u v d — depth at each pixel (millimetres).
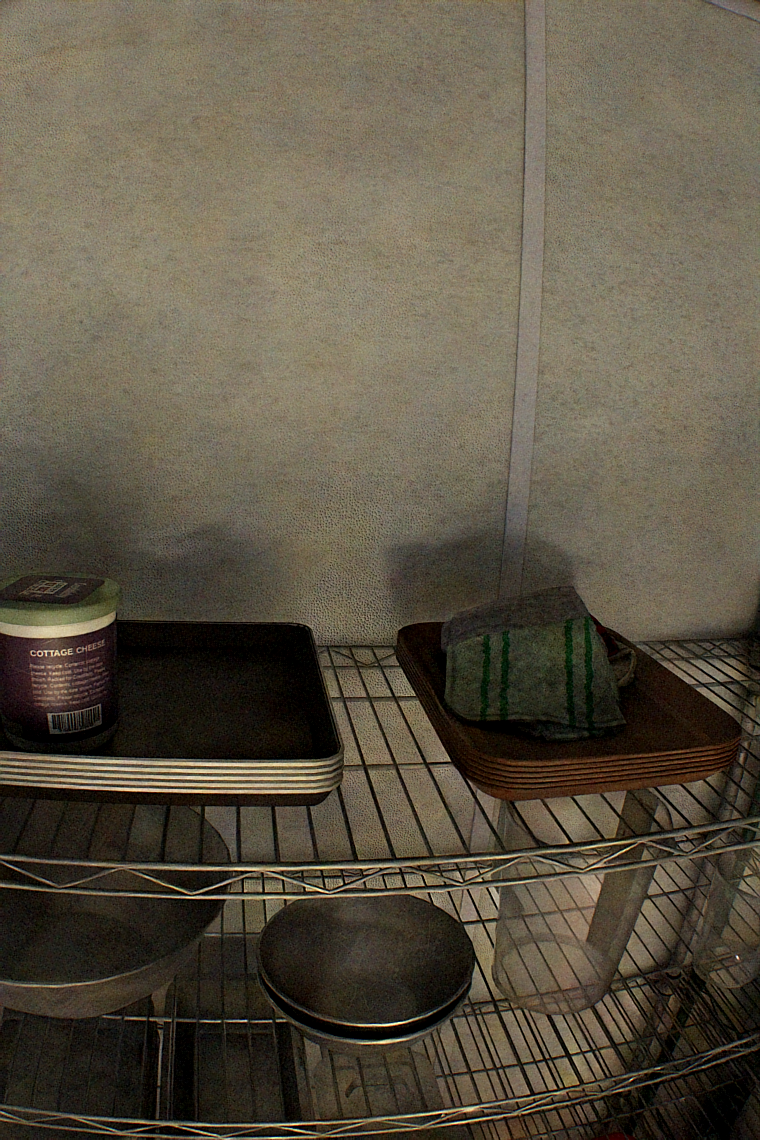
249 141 809
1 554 875
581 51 832
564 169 870
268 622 867
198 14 756
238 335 863
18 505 866
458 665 728
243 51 779
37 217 791
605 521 984
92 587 595
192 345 857
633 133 869
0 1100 723
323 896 510
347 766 657
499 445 939
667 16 831
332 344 882
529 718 657
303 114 810
